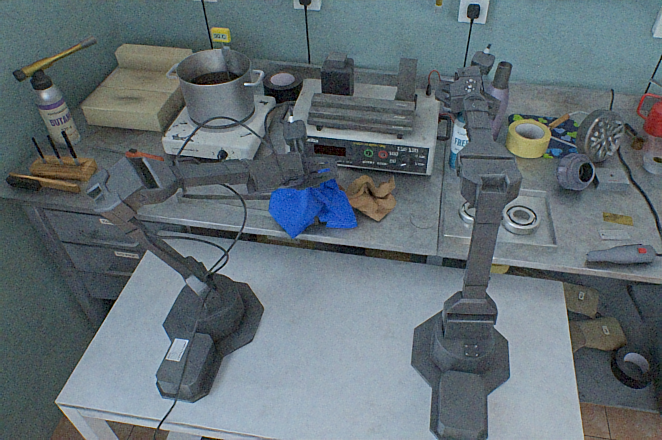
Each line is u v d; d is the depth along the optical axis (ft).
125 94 5.212
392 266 4.281
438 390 3.486
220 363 3.620
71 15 5.379
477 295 3.263
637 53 5.479
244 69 4.925
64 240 4.954
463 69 3.653
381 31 5.734
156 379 3.544
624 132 5.239
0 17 4.518
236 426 3.325
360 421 3.359
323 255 4.354
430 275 4.220
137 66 5.553
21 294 5.136
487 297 3.308
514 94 5.616
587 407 6.162
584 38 5.456
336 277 4.191
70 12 5.360
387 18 5.626
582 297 6.336
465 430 3.156
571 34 5.448
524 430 3.334
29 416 5.447
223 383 3.531
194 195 4.402
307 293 4.074
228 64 4.983
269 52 6.111
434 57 5.847
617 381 5.685
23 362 5.270
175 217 4.295
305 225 4.173
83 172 4.533
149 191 2.747
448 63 5.870
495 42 5.627
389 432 3.312
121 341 3.748
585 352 5.933
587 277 6.708
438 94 4.063
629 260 3.938
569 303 6.316
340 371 3.607
